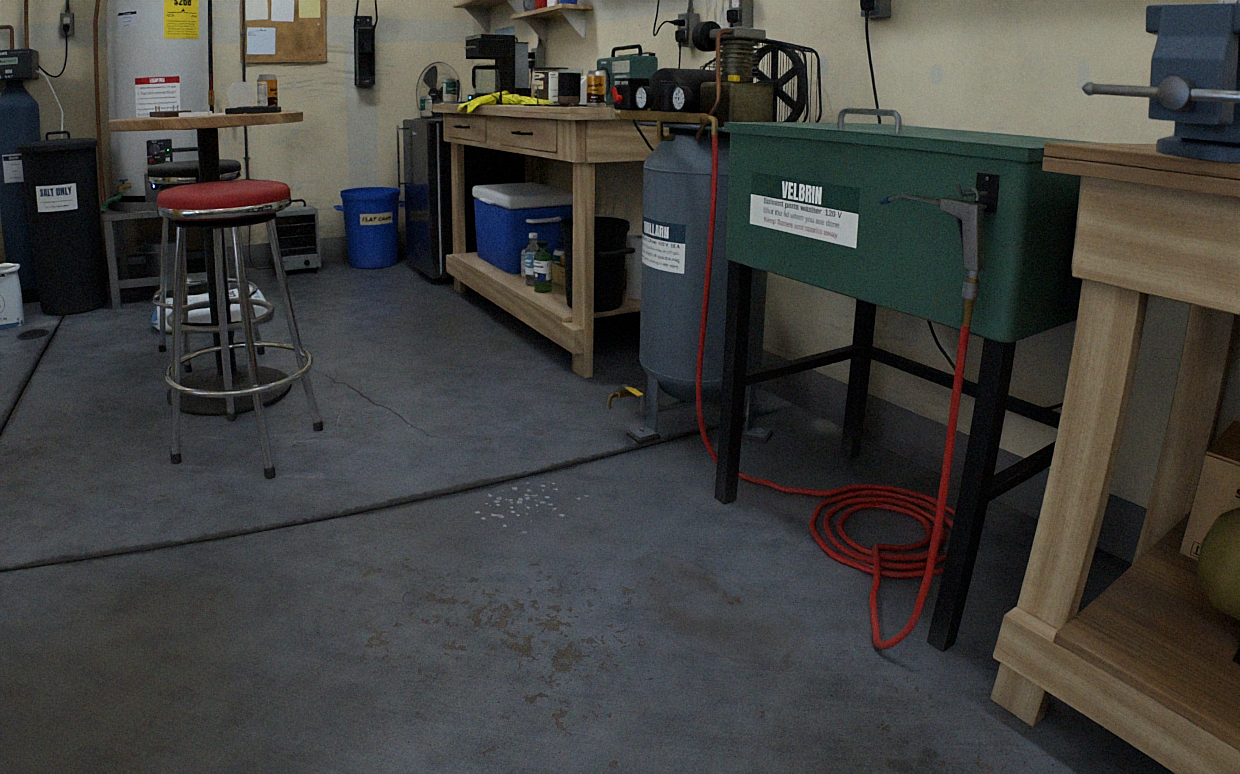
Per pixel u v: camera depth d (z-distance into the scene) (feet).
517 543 5.257
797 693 3.710
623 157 8.234
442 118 13.103
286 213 12.983
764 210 5.096
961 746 3.199
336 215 14.373
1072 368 3.116
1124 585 3.312
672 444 6.878
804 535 5.308
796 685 3.774
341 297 11.805
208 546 4.948
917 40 6.012
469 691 3.761
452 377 8.509
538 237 10.743
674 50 9.133
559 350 9.482
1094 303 3.006
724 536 5.339
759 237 5.167
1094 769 2.936
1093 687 2.855
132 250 12.582
